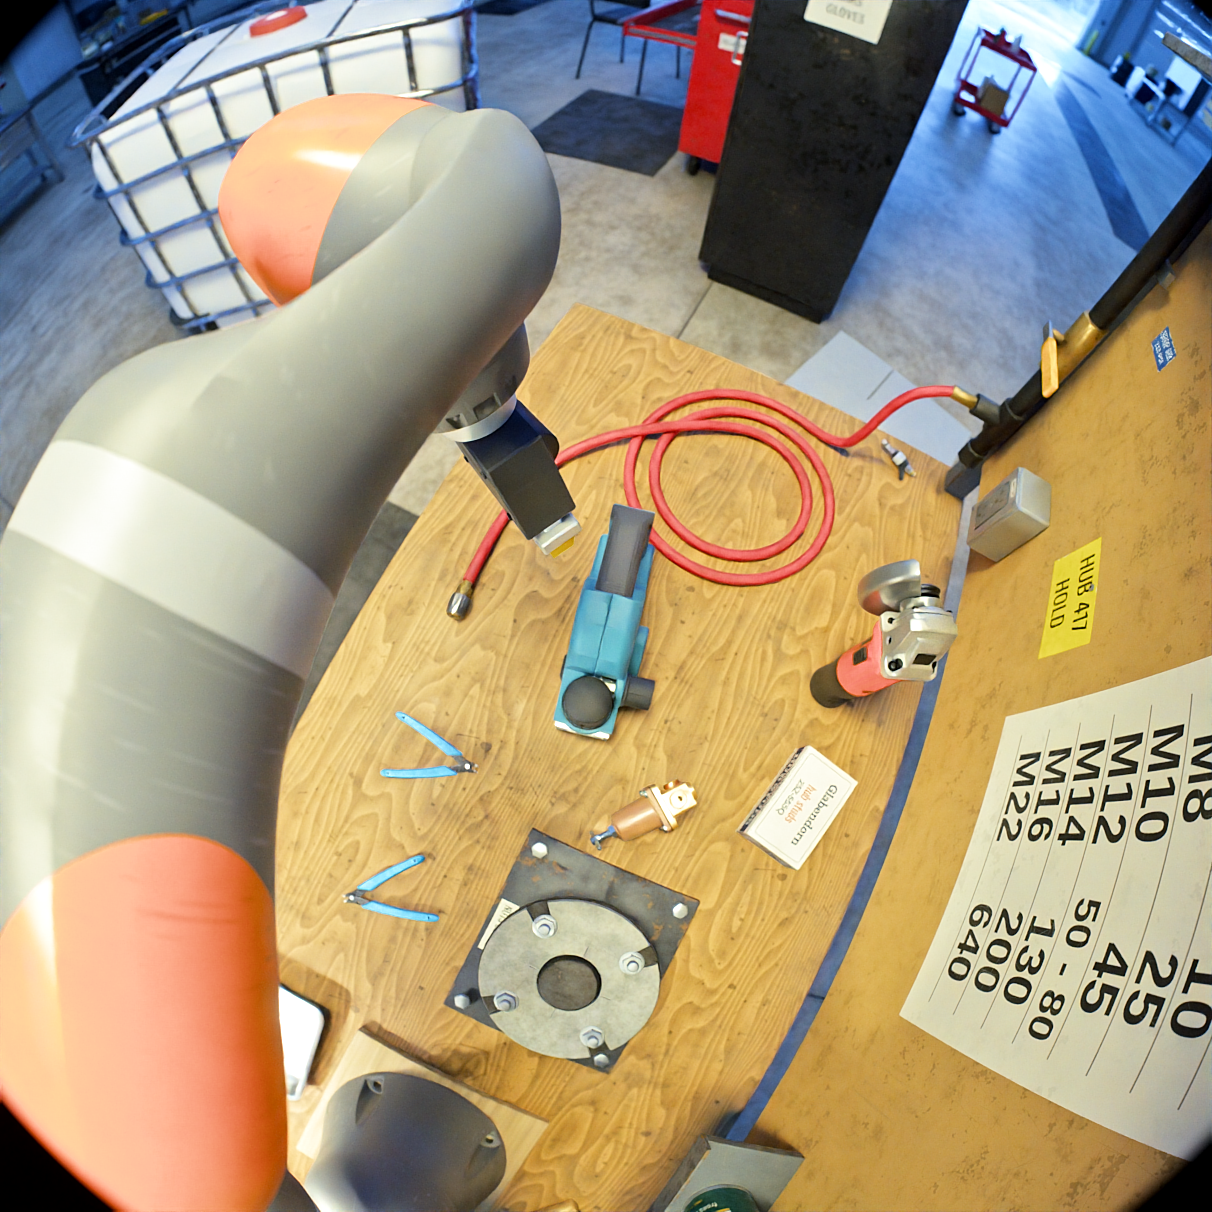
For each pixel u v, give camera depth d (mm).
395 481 224
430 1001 578
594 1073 559
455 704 715
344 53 977
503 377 316
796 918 647
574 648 622
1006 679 521
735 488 852
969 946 368
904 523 856
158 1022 86
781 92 1343
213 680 143
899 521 857
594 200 2358
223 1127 84
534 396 884
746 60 1286
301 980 565
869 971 482
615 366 916
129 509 128
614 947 532
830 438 875
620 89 2877
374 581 1651
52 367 1892
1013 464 682
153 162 1004
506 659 740
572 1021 499
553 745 707
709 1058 574
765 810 648
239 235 202
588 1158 507
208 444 144
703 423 857
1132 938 220
